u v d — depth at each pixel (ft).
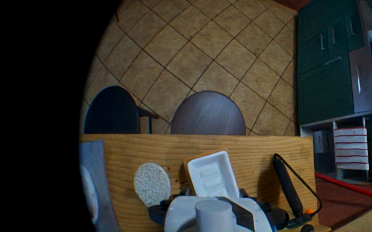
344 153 4.059
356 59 4.038
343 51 4.291
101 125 0.650
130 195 0.552
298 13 5.850
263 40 4.950
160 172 0.751
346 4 4.222
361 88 3.967
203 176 0.948
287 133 5.503
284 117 5.461
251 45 4.634
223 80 4.018
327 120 4.729
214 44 3.739
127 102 0.967
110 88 0.720
